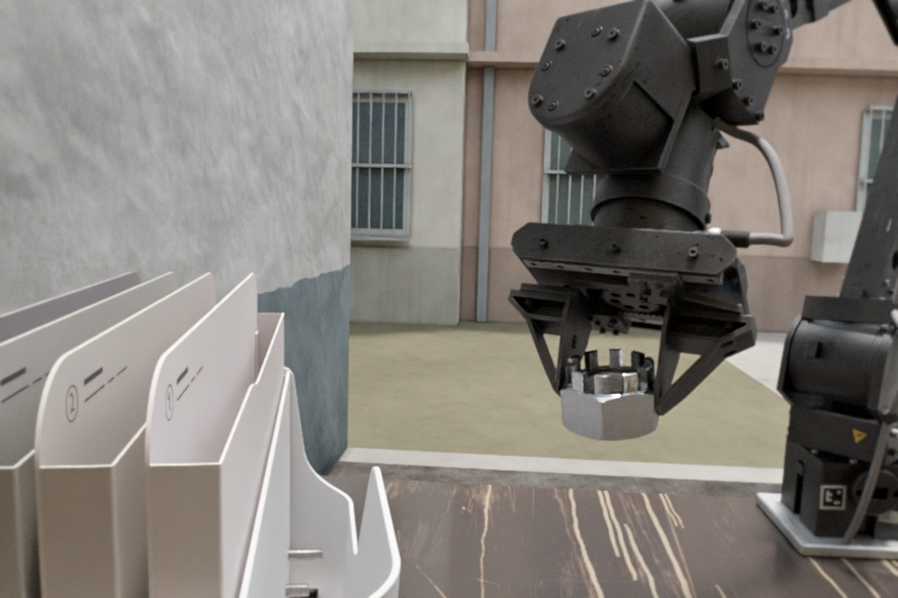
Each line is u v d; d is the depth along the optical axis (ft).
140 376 0.937
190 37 5.665
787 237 1.224
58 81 4.009
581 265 1.224
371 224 25.461
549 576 1.861
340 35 10.658
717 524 2.201
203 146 6.003
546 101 1.210
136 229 4.954
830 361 1.976
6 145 3.606
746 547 2.048
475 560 1.938
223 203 6.483
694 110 1.305
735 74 1.283
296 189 8.735
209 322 0.938
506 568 1.898
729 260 1.093
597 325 1.395
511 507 2.298
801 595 1.785
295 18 8.407
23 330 0.942
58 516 0.604
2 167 3.584
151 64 5.062
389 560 0.790
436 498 2.355
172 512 0.619
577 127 1.171
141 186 4.999
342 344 11.597
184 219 5.700
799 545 2.012
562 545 2.039
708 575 1.881
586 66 1.177
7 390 0.714
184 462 0.768
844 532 2.034
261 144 7.426
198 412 0.856
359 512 2.227
